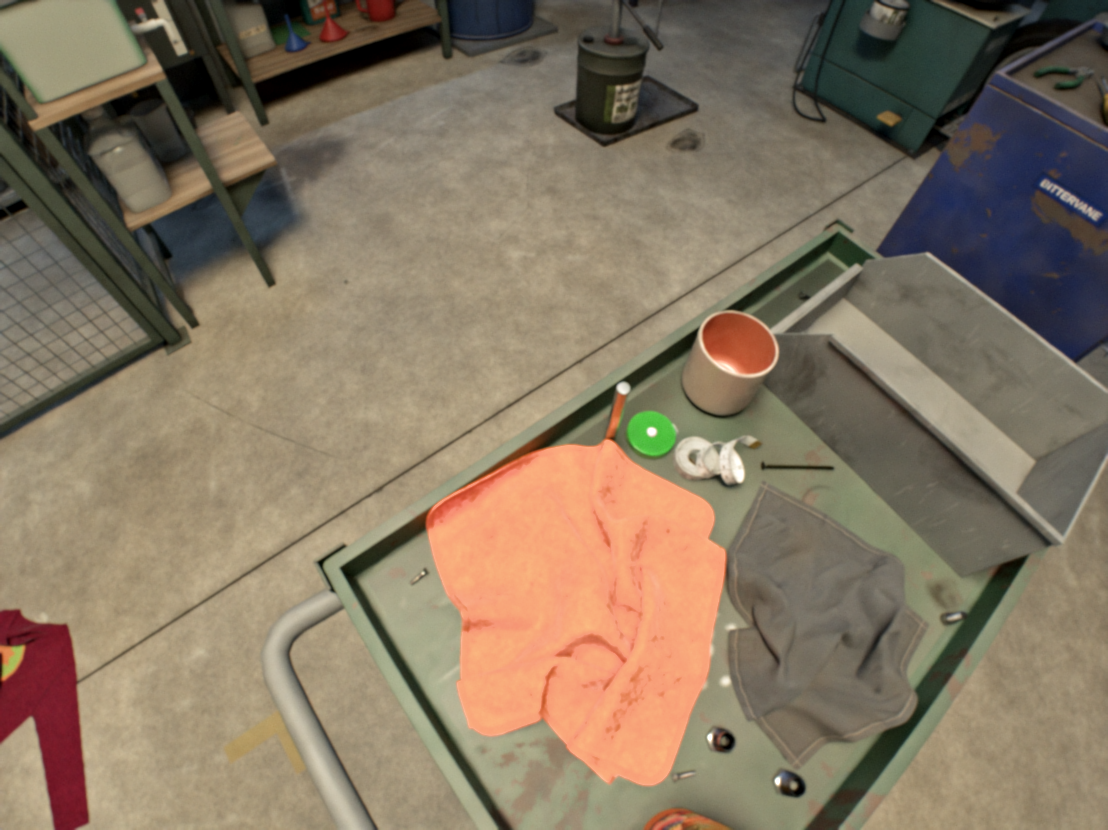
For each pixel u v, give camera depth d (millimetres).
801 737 373
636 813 349
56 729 970
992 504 377
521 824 345
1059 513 370
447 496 442
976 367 511
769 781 359
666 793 356
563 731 378
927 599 430
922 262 507
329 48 2177
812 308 535
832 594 424
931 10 1806
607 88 1955
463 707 381
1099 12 2414
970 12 1713
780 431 522
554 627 406
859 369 432
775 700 374
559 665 378
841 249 646
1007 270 859
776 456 507
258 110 2145
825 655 389
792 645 400
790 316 528
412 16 2363
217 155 1416
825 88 2357
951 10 1752
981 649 371
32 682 1016
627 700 375
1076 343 814
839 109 2358
